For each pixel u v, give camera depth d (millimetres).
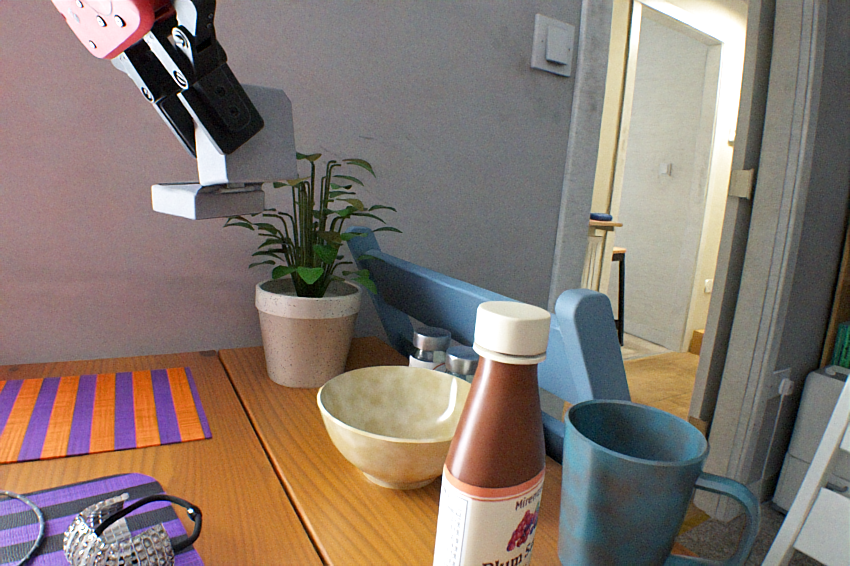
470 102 769
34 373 501
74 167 532
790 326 1496
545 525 342
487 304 235
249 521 321
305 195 525
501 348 218
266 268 661
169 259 600
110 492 329
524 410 223
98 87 529
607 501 264
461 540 222
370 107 691
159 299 602
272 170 310
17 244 516
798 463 1499
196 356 599
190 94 256
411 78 714
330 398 404
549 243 905
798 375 1608
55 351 553
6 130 491
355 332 743
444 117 751
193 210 305
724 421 1528
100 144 541
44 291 537
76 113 523
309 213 528
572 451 282
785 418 1622
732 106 3169
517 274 880
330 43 648
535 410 228
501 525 220
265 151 305
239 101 269
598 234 2723
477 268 834
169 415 448
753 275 1453
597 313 339
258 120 285
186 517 317
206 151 289
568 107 869
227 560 284
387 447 331
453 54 740
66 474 343
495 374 224
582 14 841
